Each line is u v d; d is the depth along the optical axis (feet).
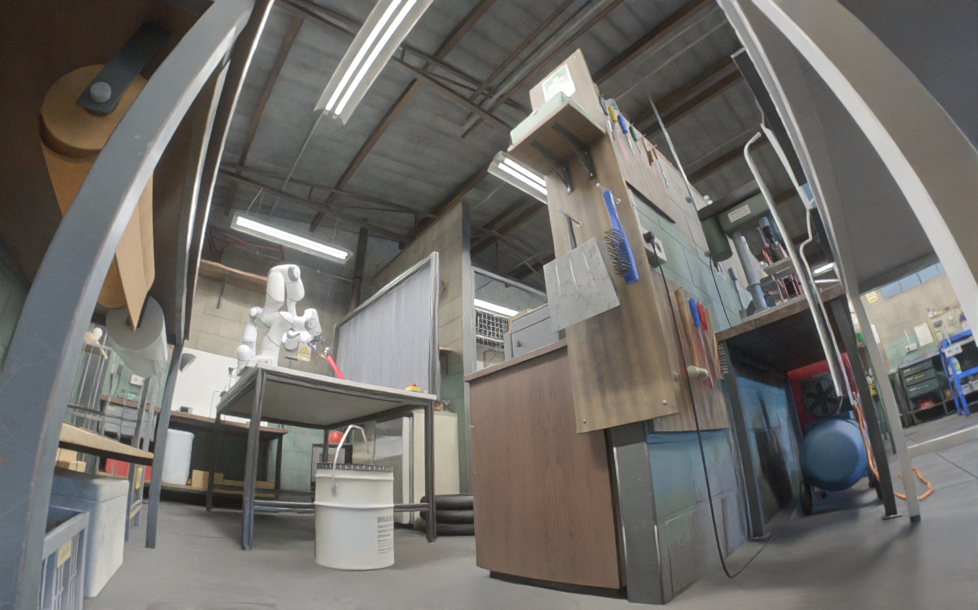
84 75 0.990
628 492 2.892
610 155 4.007
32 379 0.493
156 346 3.004
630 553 2.685
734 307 6.396
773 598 1.916
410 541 6.344
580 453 3.416
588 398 3.421
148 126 0.833
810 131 1.431
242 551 4.134
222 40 1.084
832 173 1.669
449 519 7.156
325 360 14.604
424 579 3.698
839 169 1.787
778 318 4.198
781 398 6.926
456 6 8.755
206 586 2.484
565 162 4.513
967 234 0.327
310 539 5.834
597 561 2.913
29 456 0.442
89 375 7.139
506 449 4.126
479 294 21.785
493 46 10.124
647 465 2.851
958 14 0.867
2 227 2.093
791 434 6.715
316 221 15.672
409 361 8.758
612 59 11.060
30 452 0.446
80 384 6.898
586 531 3.097
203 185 2.171
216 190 12.934
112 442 1.524
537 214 18.752
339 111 7.994
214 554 3.672
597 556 2.931
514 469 3.953
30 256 2.530
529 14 9.339
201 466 10.105
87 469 6.356
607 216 3.831
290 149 12.146
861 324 3.160
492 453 4.268
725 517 3.438
